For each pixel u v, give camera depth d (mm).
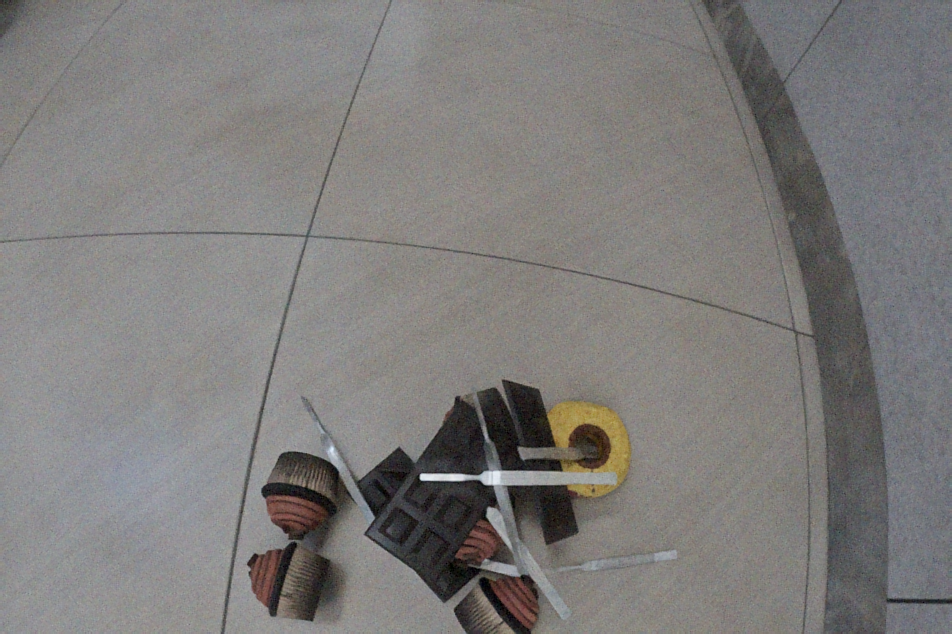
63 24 654
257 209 511
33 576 417
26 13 688
